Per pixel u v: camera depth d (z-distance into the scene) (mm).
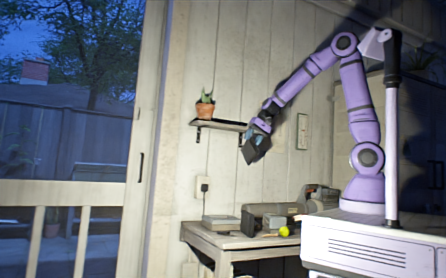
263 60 1857
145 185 1543
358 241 827
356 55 1216
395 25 2493
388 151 852
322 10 2145
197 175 1588
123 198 1487
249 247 1177
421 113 1862
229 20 1759
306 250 908
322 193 1845
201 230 1331
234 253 1175
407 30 2563
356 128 1164
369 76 1876
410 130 1787
